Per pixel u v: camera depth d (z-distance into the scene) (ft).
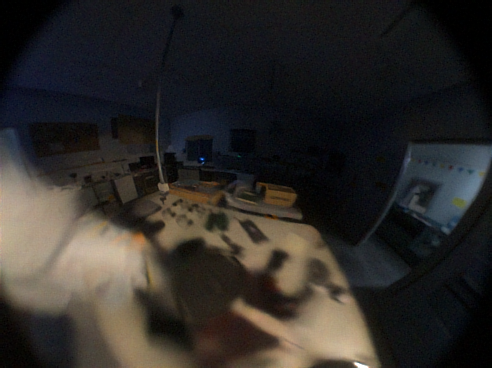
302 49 1.158
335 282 0.679
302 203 7.303
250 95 5.005
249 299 0.660
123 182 4.418
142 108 4.699
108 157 3.587
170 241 1.175
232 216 2.040
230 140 8.183
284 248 1.318
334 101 3.101
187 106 6.349
